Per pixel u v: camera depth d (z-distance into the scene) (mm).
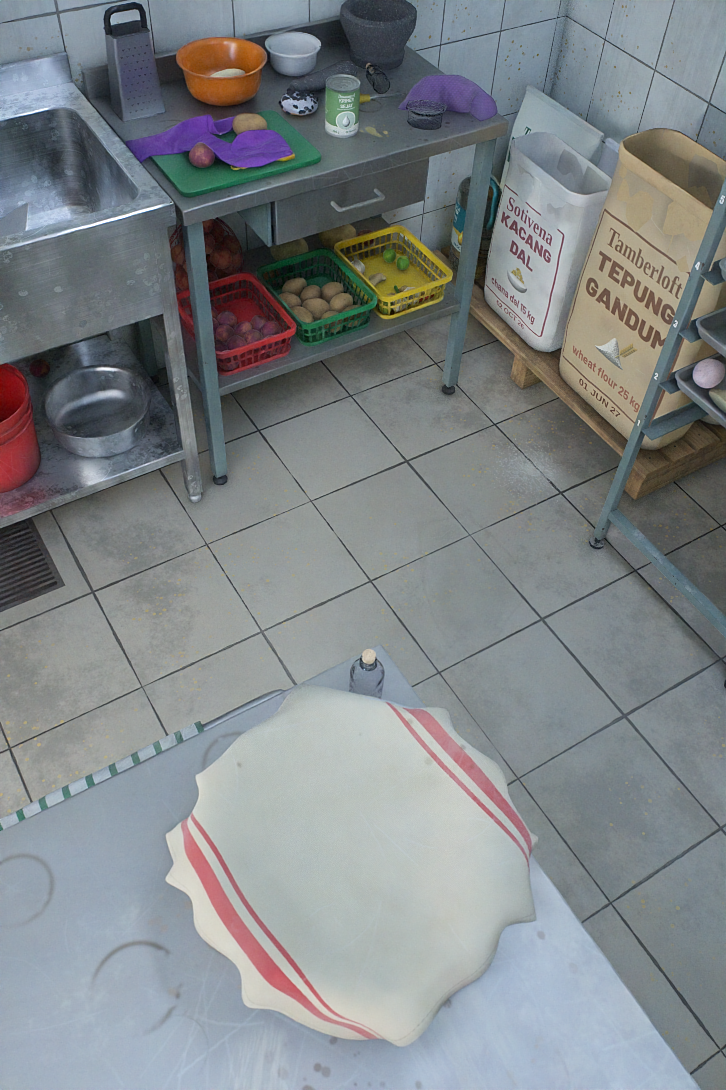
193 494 2408
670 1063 886
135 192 1820
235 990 910
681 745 2053
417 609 2253
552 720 2079
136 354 2676
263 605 2241
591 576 2338
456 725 2061
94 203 2092
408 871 893
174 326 1999
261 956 820
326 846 908
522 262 2575
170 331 2003
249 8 2154
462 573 2327
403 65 2256
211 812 896
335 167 1950
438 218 2931
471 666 2158
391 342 2878
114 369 2309
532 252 2520
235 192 1874
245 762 931
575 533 2424
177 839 930
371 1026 814
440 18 2438
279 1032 889
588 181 2424
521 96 2765
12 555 2314
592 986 926
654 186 2052
